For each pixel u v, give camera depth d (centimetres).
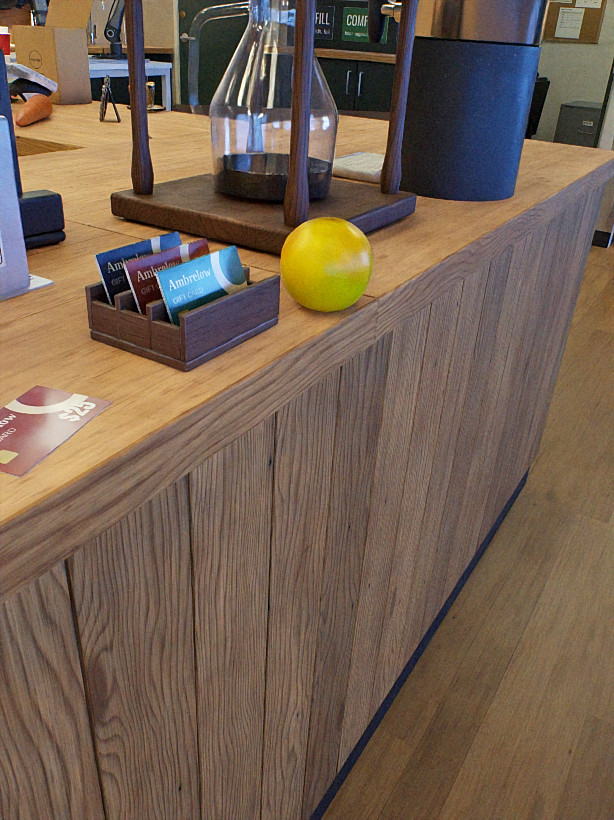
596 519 187.3
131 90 72.1
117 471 37.0
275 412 54.9
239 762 70.3
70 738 44.0
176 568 48.8
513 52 89.6
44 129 168.7
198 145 128.1
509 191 101.1
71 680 42.3
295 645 74.0
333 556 75.9
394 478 86.4
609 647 147.6
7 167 52.4
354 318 57.1
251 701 68.2
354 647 93.9
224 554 54.3
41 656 39.2
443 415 97.2
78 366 45.6
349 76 434.0
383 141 146.5
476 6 86.4
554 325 154.8
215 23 521.0
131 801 53.3
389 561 95.9
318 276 52.7
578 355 285.1
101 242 70.5
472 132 93.5
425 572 117.4
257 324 51.2
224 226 70.5
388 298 62.1
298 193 66.6
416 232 81.1
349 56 426.7
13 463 35.3
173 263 49.9
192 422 41.6
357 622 91.5
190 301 47.4
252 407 47.2
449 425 101.7
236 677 63.3
